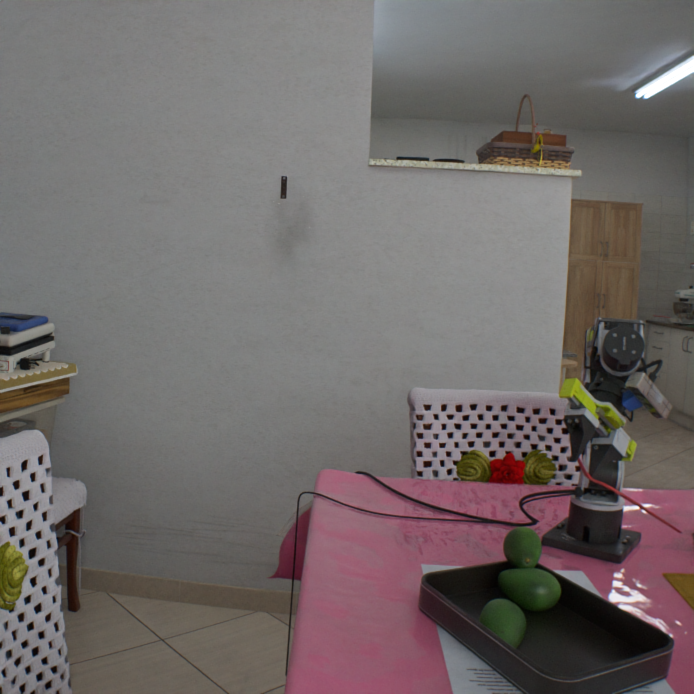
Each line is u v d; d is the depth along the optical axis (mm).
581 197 7180
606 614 854
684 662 765
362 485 1479
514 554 960
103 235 2511
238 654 2160
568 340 6789
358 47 2376
